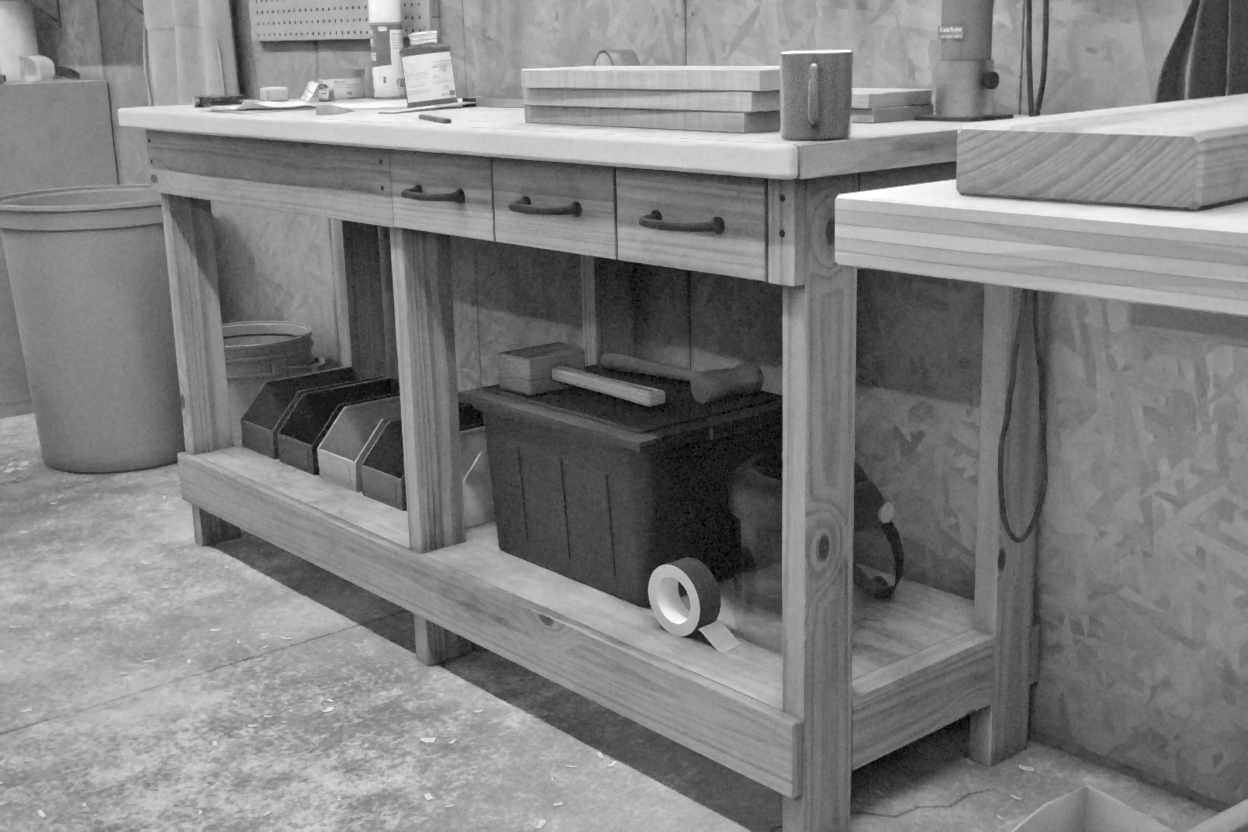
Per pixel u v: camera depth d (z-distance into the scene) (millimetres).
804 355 1758
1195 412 1934
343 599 2866
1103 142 382
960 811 2040
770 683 1973
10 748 2297
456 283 3168
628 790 2119
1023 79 2040
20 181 4236
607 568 2274
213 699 2448
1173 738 2043
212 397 3141
